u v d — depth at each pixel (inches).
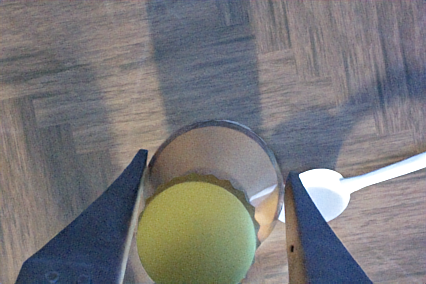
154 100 13.05
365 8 12.70
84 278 6.87
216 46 12.91
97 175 13.20
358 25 12.73
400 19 12.67
